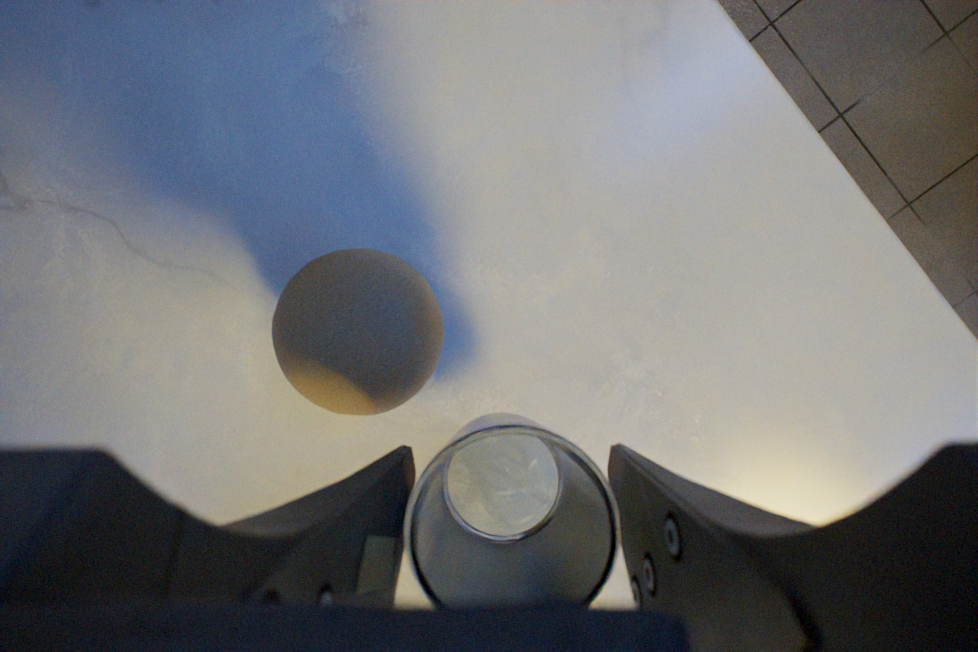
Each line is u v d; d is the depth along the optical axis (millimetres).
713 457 236
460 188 228
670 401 234
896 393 227
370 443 246
